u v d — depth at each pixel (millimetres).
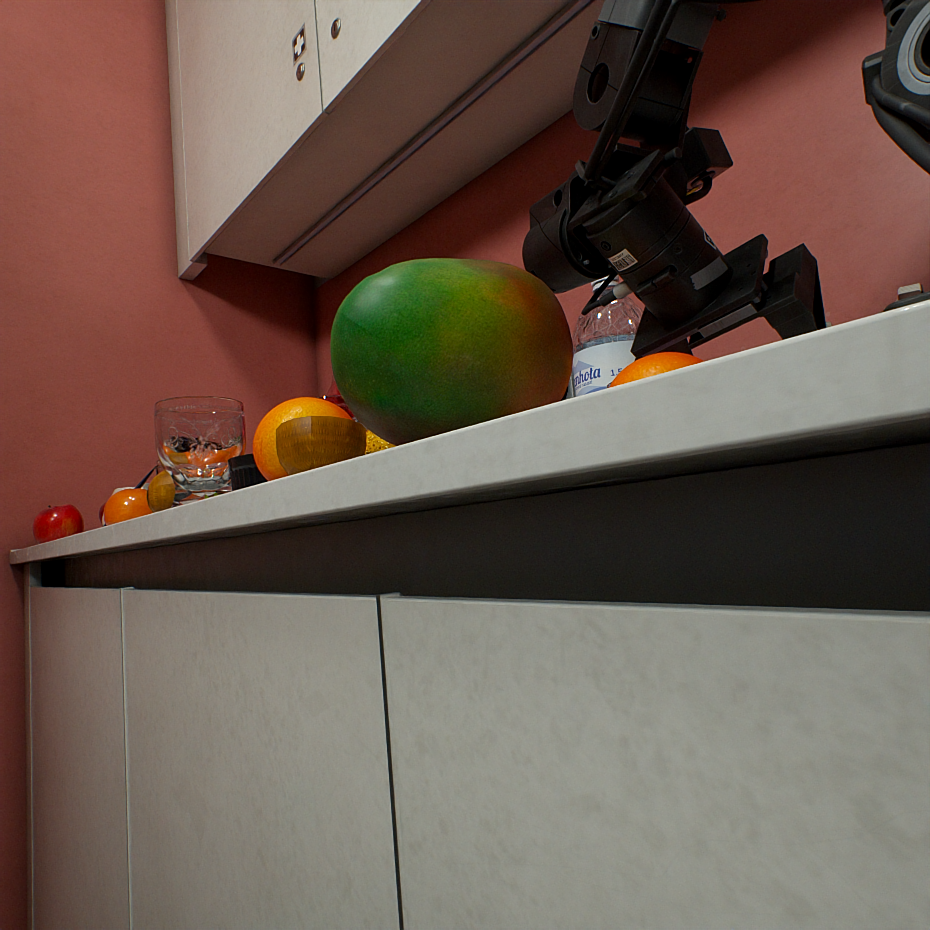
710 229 815
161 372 1348
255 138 1070
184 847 494
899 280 661
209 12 1228
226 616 433
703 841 175
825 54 715
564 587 278
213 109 1214
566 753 211
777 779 160
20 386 1184
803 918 156
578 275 494
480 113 972
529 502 294
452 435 224
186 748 492
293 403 435
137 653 595
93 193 1310
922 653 138
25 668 1123
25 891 1092
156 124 1414
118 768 645
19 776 1107
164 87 1437
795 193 738
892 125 254
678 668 181
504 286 286
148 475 906
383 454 256
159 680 544
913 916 139
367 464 265
